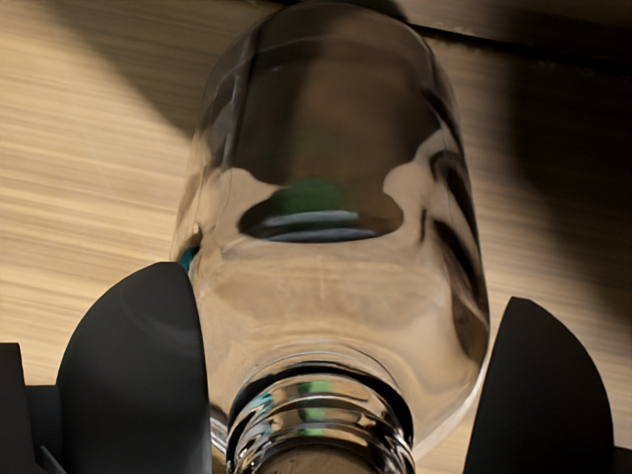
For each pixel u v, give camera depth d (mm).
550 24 223
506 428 139
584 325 249
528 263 245
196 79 235
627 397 256
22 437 138
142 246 252
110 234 251
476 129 234
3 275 258
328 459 150
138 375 144
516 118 232
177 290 149
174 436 141
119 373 145
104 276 256
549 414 141
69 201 249
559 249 243
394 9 225
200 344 144
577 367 147
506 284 247
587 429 144
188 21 230
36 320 262
